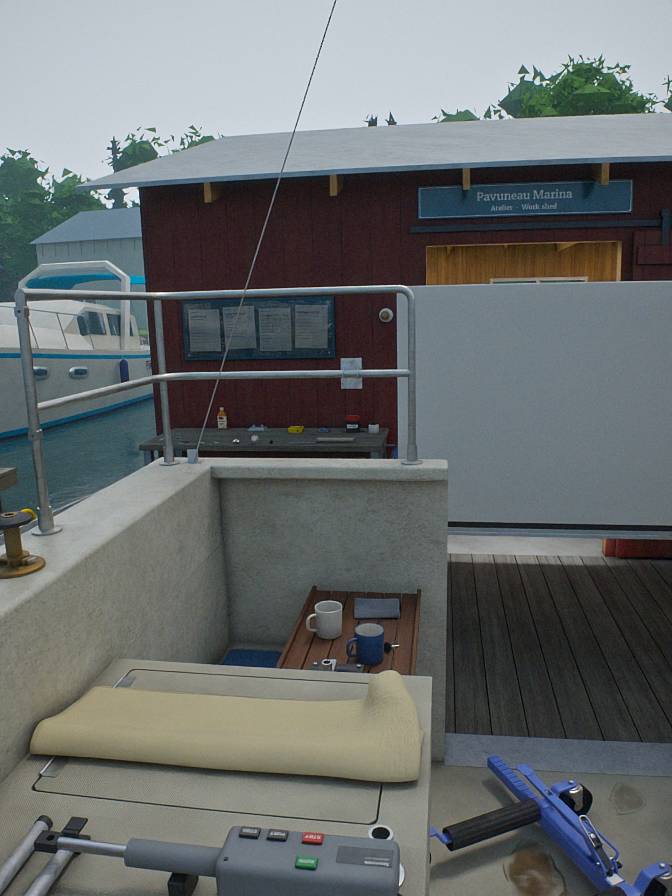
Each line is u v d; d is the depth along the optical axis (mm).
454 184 4180
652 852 2046
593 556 4539
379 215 4285
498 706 2867
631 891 1792
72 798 1148
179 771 1218
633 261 4075
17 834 1063
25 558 1438
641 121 5752
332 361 4524
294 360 4560
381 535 2371
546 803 2146
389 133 6023
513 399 2733
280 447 4053
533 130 5463
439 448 2822
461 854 2077
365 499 2352
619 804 2261
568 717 2769
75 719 1329
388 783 1175
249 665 2278
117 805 1131
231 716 1352
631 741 2595
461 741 2636
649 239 4033
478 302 2675
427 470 2218
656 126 5276
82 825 1032
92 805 1131
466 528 2891
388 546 2376
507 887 1945
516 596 3956
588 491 2762
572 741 2608
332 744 1206
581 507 2781
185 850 928
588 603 3829
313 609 2260
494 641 3432
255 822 1089
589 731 2670
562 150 4134
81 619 1473
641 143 4270
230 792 1161
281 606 2485
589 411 2696
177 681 1523
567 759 2503
